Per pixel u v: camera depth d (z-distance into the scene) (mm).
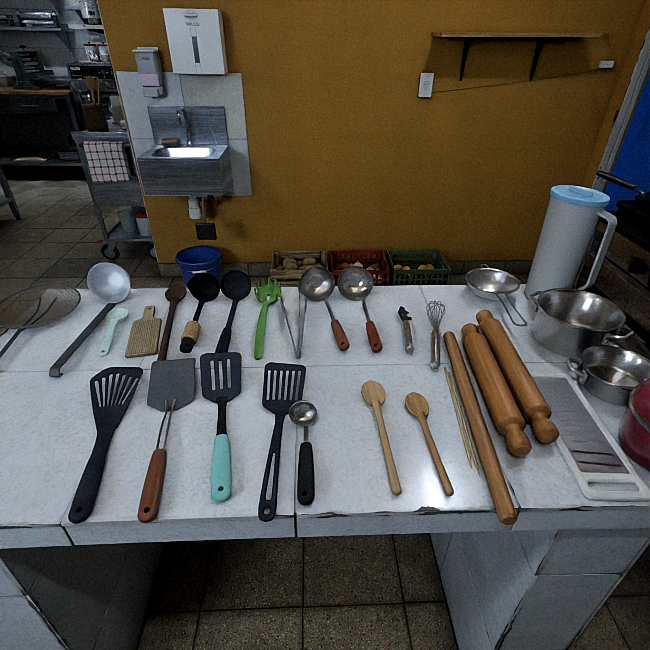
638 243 1446
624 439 724
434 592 1318
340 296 1146
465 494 656
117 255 3161
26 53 4374
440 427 766
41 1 4473
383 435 732
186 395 814
